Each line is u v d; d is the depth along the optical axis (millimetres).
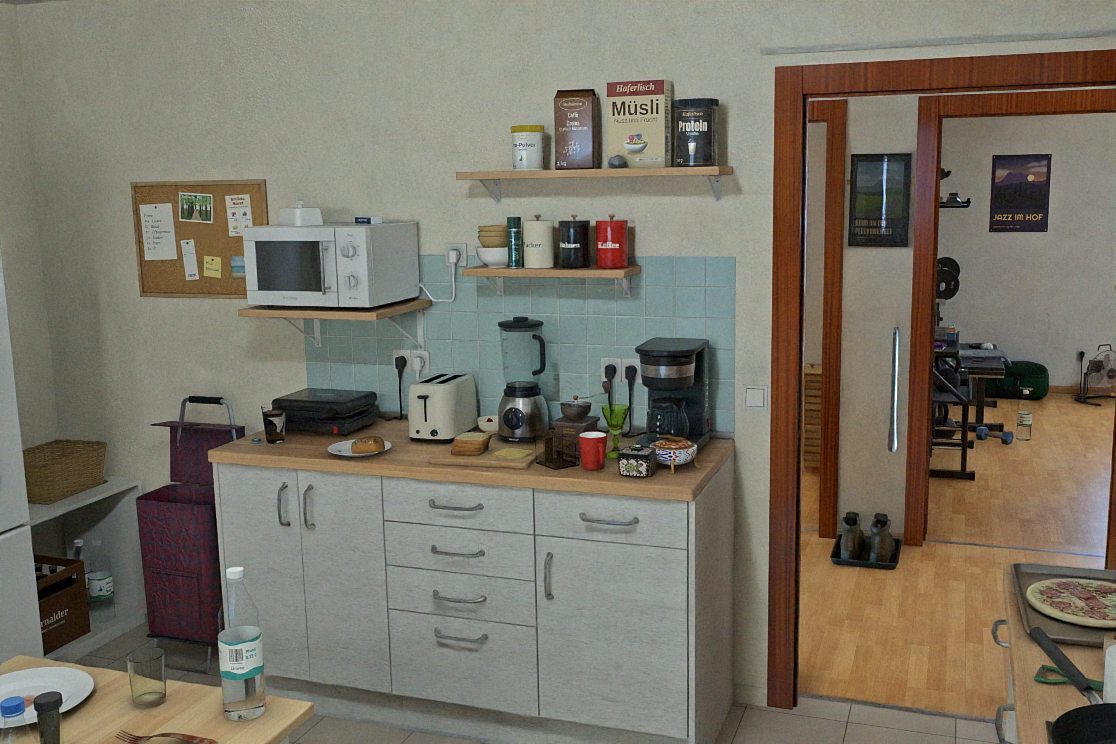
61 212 4363
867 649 4122
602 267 3484
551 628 3283
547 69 3601
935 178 4935
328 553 3507
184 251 4187
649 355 3425
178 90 4088
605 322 3678
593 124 3463
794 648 3657
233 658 2084
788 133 3368
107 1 4128
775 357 3495
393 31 3761
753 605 3668
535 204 3692
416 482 3356
